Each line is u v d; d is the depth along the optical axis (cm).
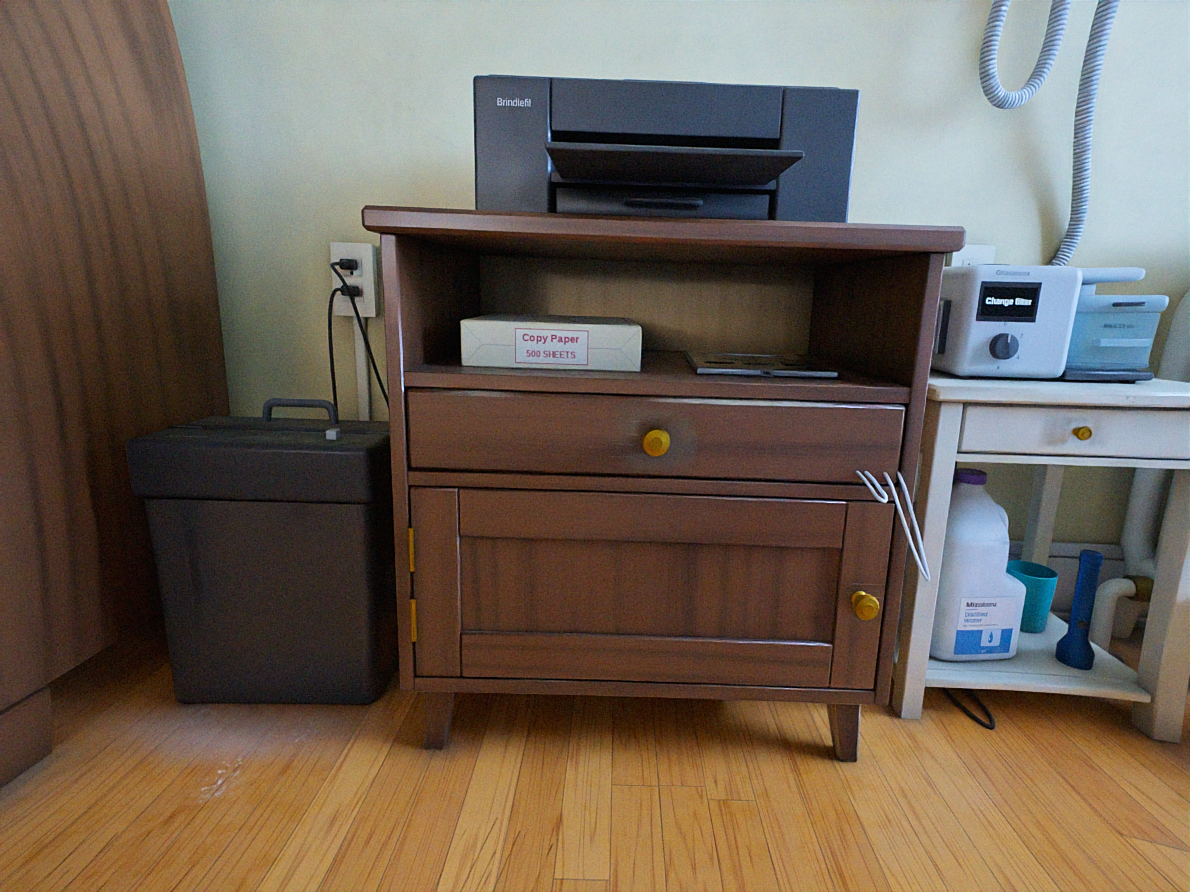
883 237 67.3
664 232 67.2
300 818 72.8
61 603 83.6
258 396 117.3
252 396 117.3
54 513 81.9
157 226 96.4
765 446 73.3
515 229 67.1
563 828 72.2
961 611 94.6
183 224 101.5
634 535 75.5
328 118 107.8
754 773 81.4
